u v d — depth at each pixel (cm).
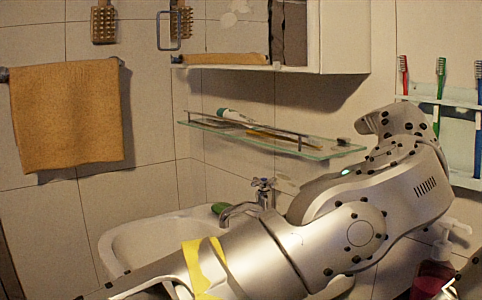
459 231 58.0
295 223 22.4
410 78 61.0
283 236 20.4
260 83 90.8
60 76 86.1
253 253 20.2
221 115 95.8
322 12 57.1
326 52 59.3
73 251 105.2
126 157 110.2
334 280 70.8
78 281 107.5
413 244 65.7
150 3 103.8
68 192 101.5
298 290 20.2
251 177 100.0
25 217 94.9
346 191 21.3
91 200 106.1
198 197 123.7
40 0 85.4
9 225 92.3
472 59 51.6
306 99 80.6
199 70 110.2
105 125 96.1
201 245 21.0
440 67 52.1
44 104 85.8
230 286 19.0
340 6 59.2
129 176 111.9
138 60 106.0
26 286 97.3
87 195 105.1
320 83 76.8
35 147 86.8
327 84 75.4
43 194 97.2
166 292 21.0
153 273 19.8
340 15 59.6
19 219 93.9
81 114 92.1
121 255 90.9
